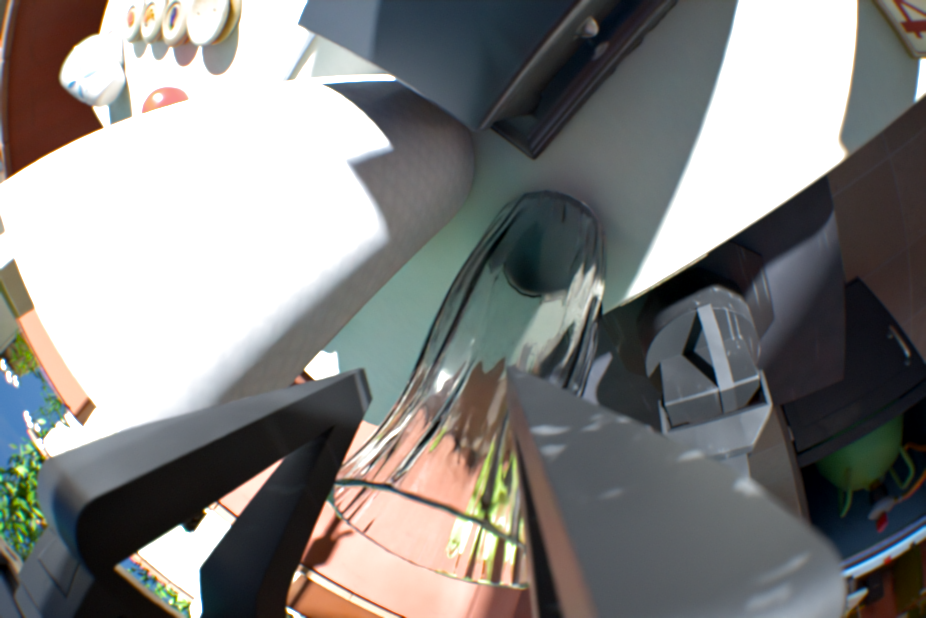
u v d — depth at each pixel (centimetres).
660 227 20.5
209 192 6.9
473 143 21.5
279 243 8.7
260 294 8.3
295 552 5.7
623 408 47.9
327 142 10.6
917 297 51.8
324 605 104.6
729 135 15.4
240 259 7.6
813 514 55.2
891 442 34.2
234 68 22.2
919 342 56.7
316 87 11.9
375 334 35.1
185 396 6.3
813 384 33.8
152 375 5.5
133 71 24.3
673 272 22.0
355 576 115.9
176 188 6.1
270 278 8.5
